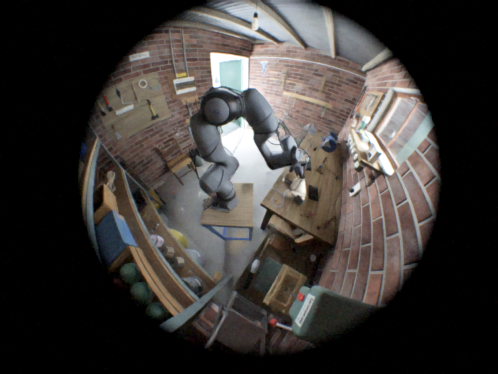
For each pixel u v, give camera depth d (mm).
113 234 288
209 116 255
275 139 3144
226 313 422
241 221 702
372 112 761
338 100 1677
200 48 1099
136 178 1286
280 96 2261
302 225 688
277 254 686
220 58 3751
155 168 1537
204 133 335
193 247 1190
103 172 782
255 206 1683
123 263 257
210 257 1145
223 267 1089
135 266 263
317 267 616
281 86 2094
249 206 781
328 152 1268
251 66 2070
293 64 1665
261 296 500
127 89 679
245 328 371
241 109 288
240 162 2339
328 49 1100
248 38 1442
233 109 264
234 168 549
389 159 507
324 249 681
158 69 861
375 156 460
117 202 485
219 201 688
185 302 269
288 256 679
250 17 668
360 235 438
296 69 1702
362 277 271
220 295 872
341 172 1090
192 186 1817
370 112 806
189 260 660
